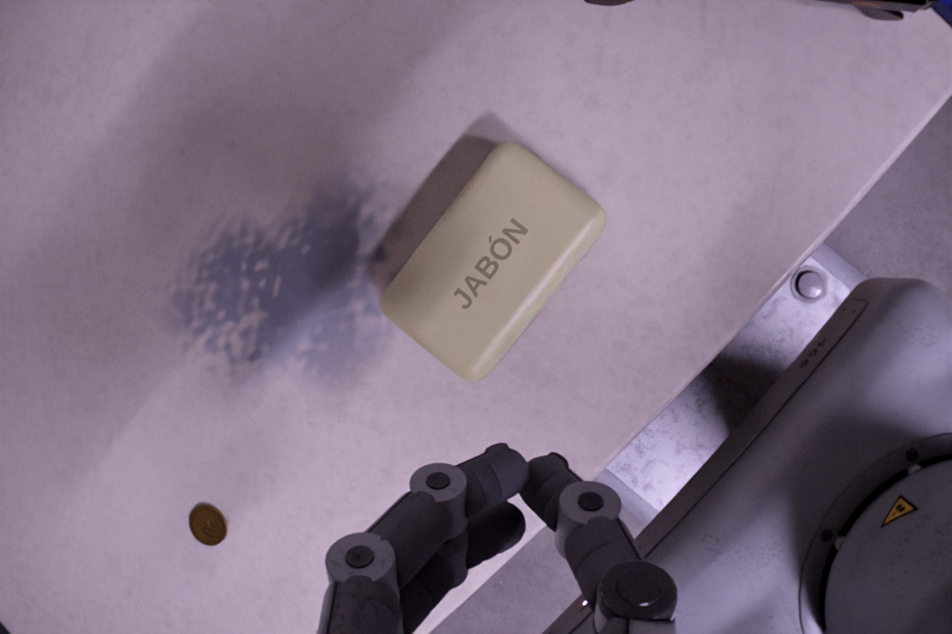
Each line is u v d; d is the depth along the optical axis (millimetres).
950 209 1037
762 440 322
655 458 908
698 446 897
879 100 284
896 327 294
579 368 316
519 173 283
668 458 905
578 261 289
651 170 304
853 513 301
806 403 311
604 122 306
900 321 294
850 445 299
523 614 1211
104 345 358
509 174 284
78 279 358
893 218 1056
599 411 316
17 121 360
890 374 294
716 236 301
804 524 305
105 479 365
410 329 297
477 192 287
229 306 342
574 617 364
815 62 288
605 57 304
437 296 293
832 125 288
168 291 349
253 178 336
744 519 311
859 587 262
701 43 296
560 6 305
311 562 346
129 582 367
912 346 291
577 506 171
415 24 317
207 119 338
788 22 288
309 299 335
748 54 293
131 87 345
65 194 357
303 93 329
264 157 334
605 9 302
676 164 302
